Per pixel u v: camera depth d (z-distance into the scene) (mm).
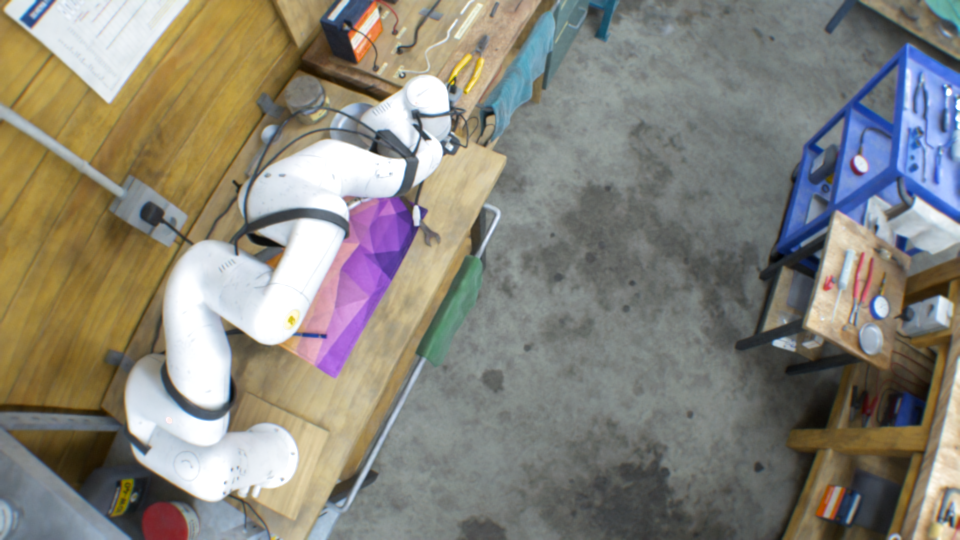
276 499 945
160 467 669
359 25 1085
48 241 727
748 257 2008
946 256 2016
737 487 1777
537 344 1919
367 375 1023
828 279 1381
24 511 609
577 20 1998
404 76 1156
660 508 1763
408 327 1048
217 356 614
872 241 1418
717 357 1905
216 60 945
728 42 2286
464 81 1171
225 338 642
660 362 1902
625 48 2259
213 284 600
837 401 1617
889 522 1425
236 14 928
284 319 601
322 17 1053
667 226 2038
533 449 1823
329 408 1006
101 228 843
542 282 1979
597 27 2288
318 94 1101
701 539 1729
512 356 1908
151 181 928
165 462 666
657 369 1895
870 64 2293
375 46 1182
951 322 1130
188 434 632
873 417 1536
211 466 673
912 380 1566
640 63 2238
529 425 1845
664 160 2113
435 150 819
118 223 883
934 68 1279
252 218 626
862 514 1431
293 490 951
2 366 711
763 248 2018
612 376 1889
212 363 607
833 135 2166
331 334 1042
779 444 1815
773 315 1744
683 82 2216
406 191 802
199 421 628
